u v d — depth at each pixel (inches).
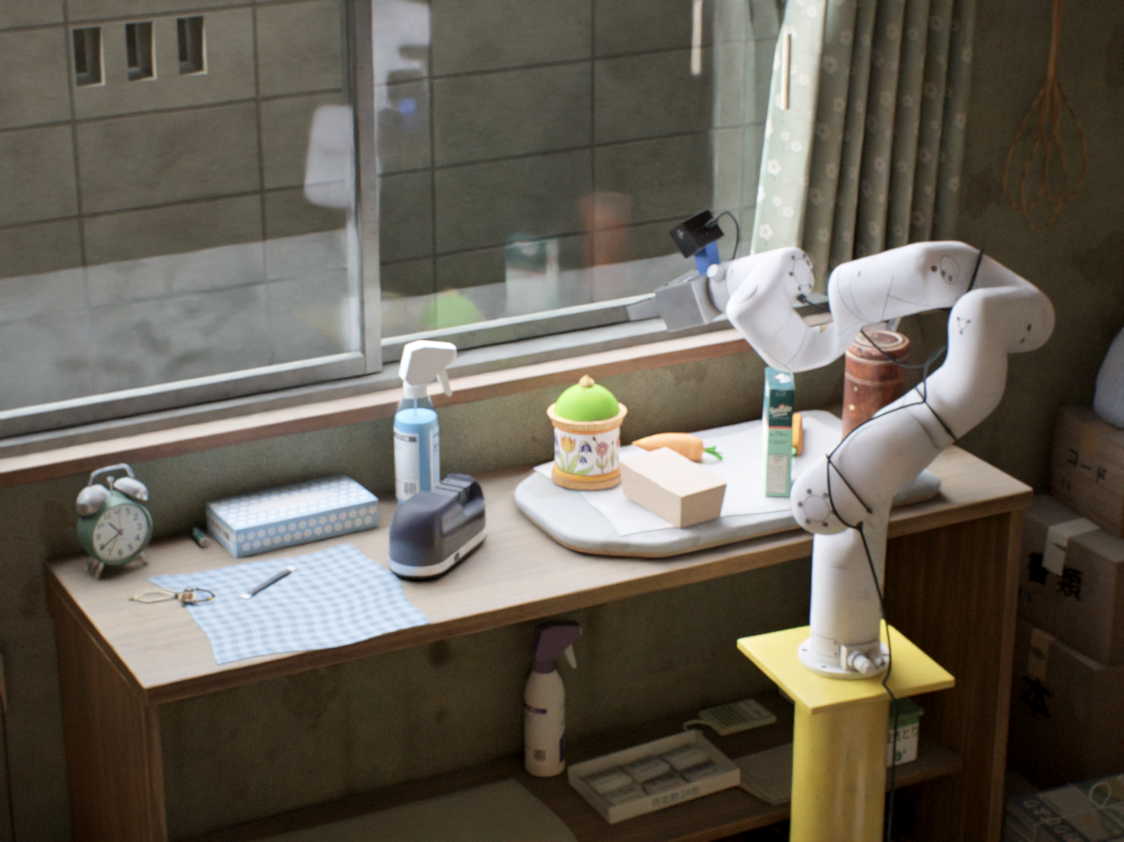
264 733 156.33
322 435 151.30
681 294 137.99
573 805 159.06
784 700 172.25
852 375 149.84
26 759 149.19
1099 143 172.00
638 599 166.46
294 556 144.92
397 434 149.29
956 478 155.61
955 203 163.58
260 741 156.39
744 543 146.51
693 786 158.80
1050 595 173.25
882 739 135.42
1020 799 165.95
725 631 170.80
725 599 169.88
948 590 162.66
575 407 149.24
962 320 123.29
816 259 161.37
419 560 140.95
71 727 145.51
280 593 140.22
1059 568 171.74
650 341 159.94
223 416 147.62
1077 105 170.01
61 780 150.75
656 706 170.15
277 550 145.70
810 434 159.00
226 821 157.16
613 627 166.26
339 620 137.00
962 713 163.64
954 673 163.68
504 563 143.96
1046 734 175.87
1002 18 164.68
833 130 157.62
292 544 146.23
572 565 143.69
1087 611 170.16
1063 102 169.36
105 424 144.90
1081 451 172.45
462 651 161.25
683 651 169.67
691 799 159.73
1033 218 171.46
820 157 158.98
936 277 125.96
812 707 130.17
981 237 169.90
